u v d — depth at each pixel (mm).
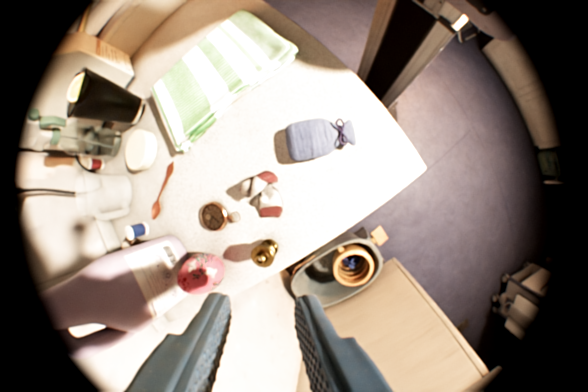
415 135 898
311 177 228
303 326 67
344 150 219
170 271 219
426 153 893
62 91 140
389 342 417
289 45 200
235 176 245
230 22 220
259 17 223
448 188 878
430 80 842
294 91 224
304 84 221
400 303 544
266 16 221
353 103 212
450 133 850
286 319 700
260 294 687
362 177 217
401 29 313
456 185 865
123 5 167
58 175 213
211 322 56
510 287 656
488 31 75
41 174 165
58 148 207
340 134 198
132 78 270
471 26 654
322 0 908
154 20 239
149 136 254
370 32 408
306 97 222
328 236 229
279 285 855
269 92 229
